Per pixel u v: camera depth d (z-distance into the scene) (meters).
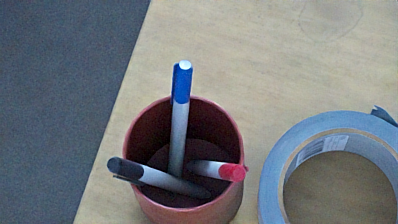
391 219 0.659
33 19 1.651
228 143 0.643
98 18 1.646
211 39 0.704
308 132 0.634
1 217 1.550
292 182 0.670
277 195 0.622
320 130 0.634
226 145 0.655
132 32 1.636
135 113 0.690
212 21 0.708
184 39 0.705
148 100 0.692
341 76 0.692
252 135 0.681
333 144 0.658
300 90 0.690
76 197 1.555
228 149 0.658
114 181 0.675
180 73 0.555
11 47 1.637
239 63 0.698
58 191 1.559
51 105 1.603
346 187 0.667
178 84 0.563
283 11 0.708
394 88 0.687
